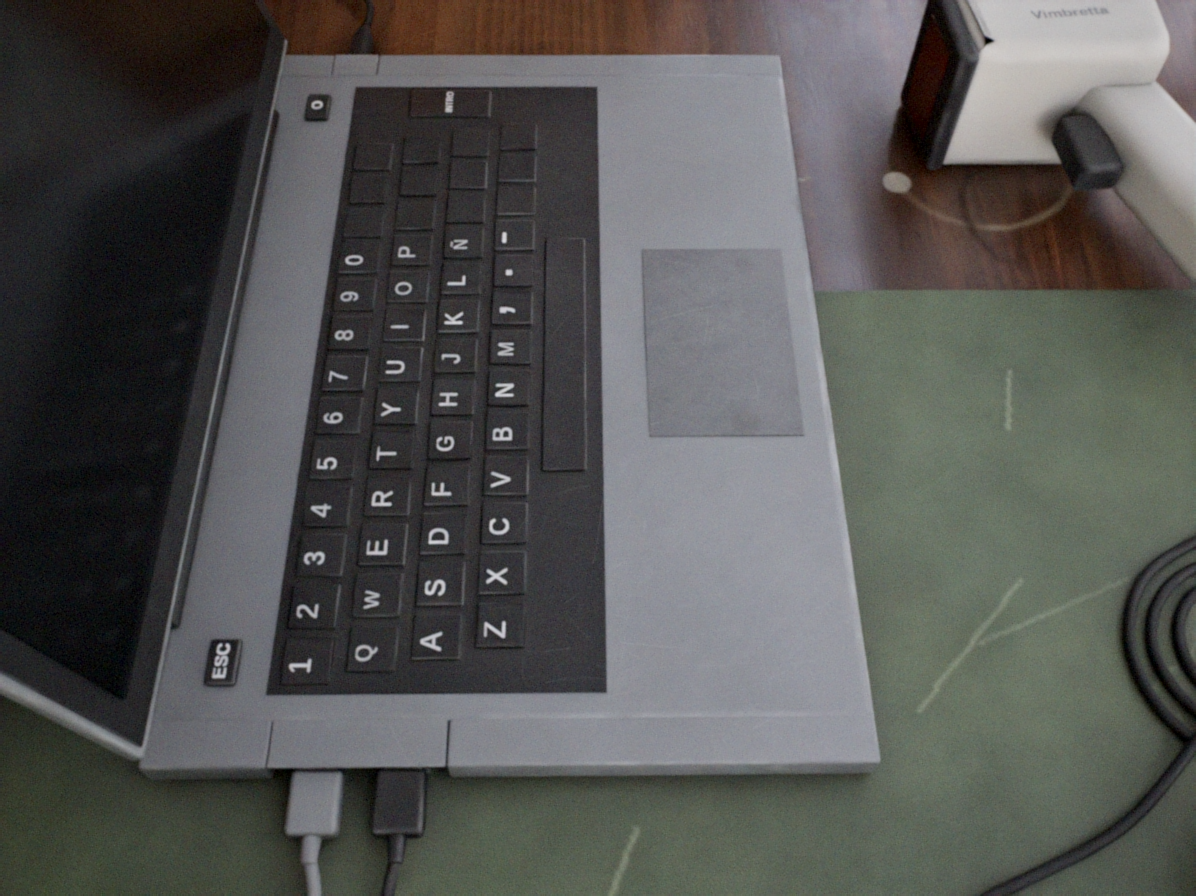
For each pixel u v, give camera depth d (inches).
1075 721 15.06
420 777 14.12
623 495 16.12
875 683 15.31
